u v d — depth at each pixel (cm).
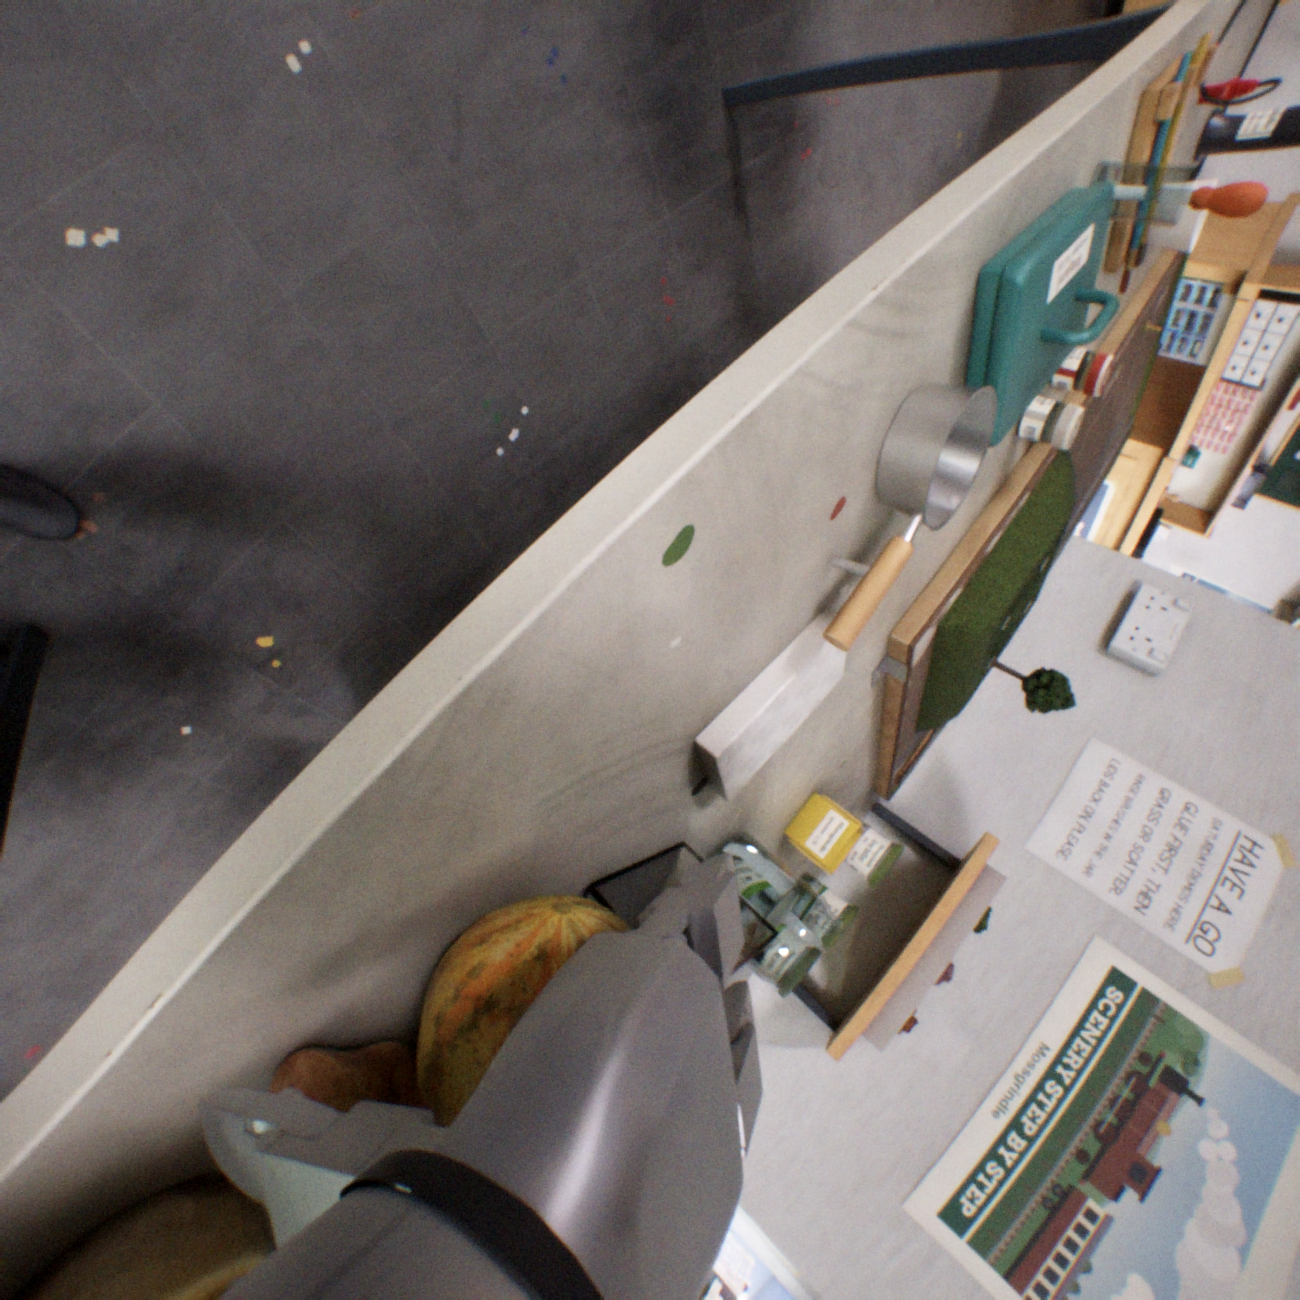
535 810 19.8
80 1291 12.7
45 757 64.3
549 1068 9.1
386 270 68.5
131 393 55.3
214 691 79.2
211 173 49.8
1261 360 208.8
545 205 77.9
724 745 25.1
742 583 22.0
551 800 20.2
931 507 28.0
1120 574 82.8
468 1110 8.8
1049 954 60.0
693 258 101.1
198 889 14.0
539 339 89.1
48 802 66.7
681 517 17.5
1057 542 46.6
